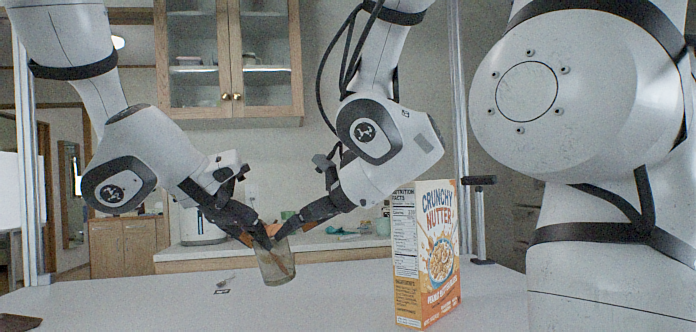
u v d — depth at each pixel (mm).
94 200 564
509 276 1124
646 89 193
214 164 627
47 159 4800
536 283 291
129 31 3031
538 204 1815
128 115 551
